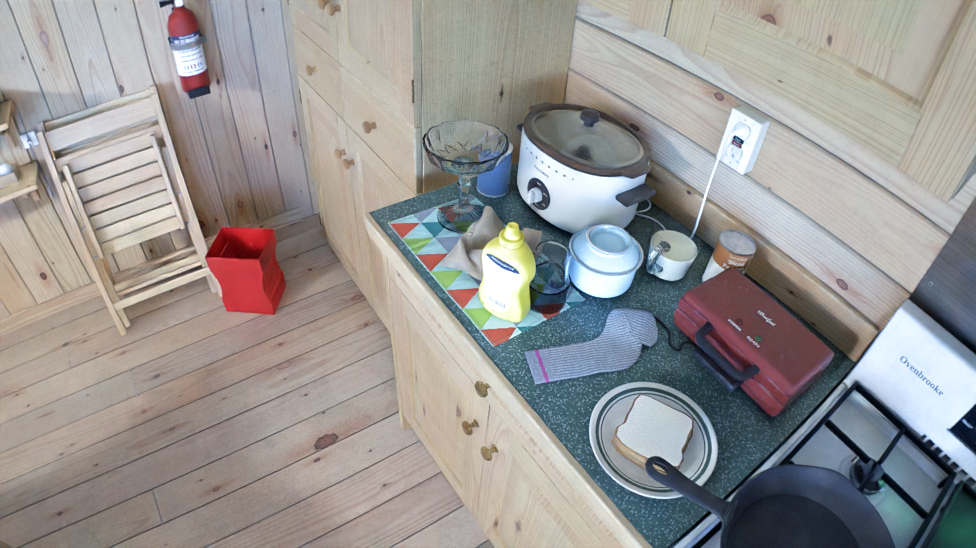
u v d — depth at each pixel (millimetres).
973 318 729
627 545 726
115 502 1522
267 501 1597
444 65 1155
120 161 1780
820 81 562
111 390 1824
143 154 1820
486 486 1292
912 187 765
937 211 739
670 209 1239
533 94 1358
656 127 1208
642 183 1117
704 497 671
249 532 1518
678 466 755
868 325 902
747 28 615
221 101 2019
